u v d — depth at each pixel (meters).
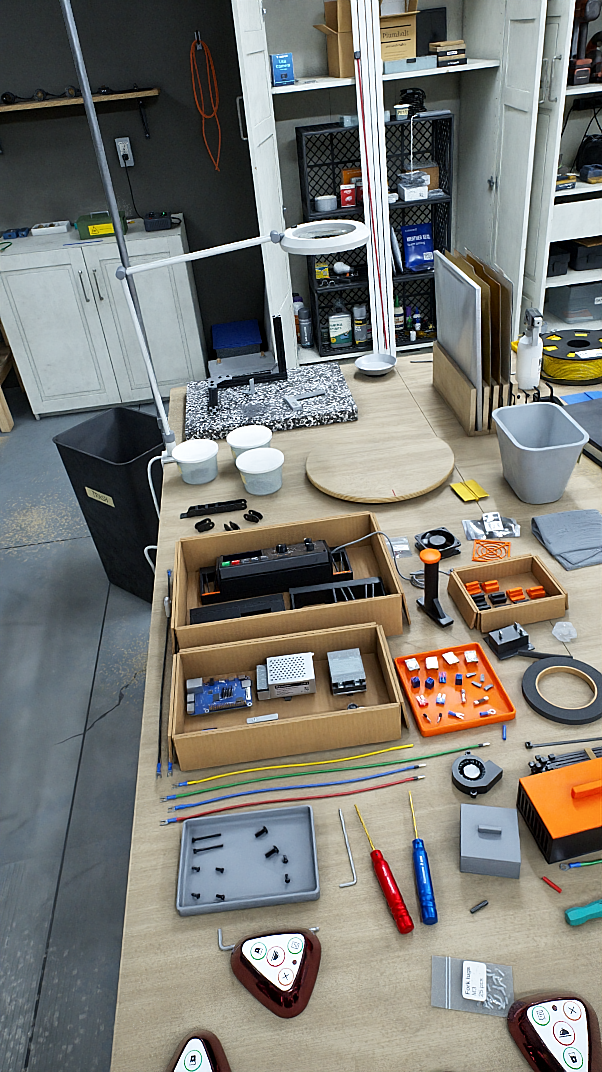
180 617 1.075
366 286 3.484
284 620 1.032
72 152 3.519
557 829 0.745
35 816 1.766
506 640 1.013
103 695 2.076
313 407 1.683
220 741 0.887
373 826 0.821
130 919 0.761
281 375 1.834
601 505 1.299
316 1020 0.668
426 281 4.048
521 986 0.676
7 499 3.069
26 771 1.880
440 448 1.474
